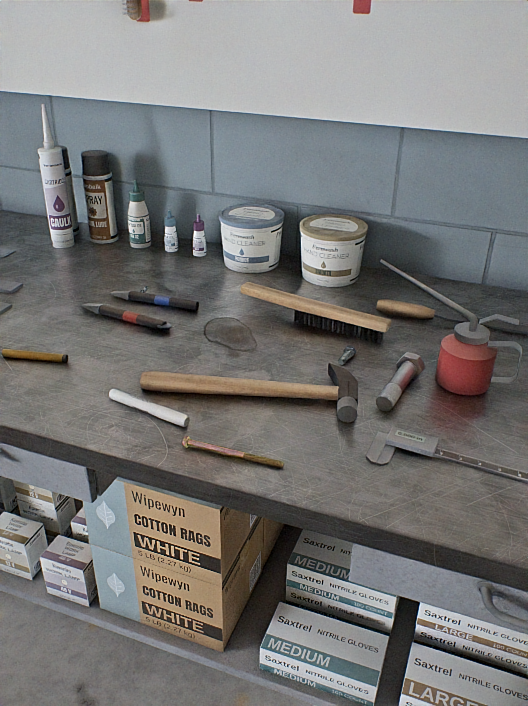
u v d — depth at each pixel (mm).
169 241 1495
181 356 1116
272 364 1097
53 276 1386
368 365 1098
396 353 1133
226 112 1403
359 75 1257
